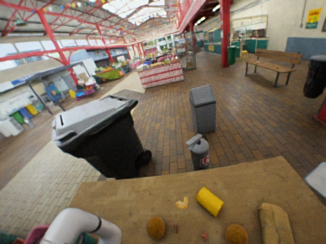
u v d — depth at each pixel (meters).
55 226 0.230
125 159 1.412
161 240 0.502
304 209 0.445
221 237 0.463
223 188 0.637
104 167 1.269
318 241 0.350
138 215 0.616
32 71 10.382
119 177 1.434
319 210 0.420
